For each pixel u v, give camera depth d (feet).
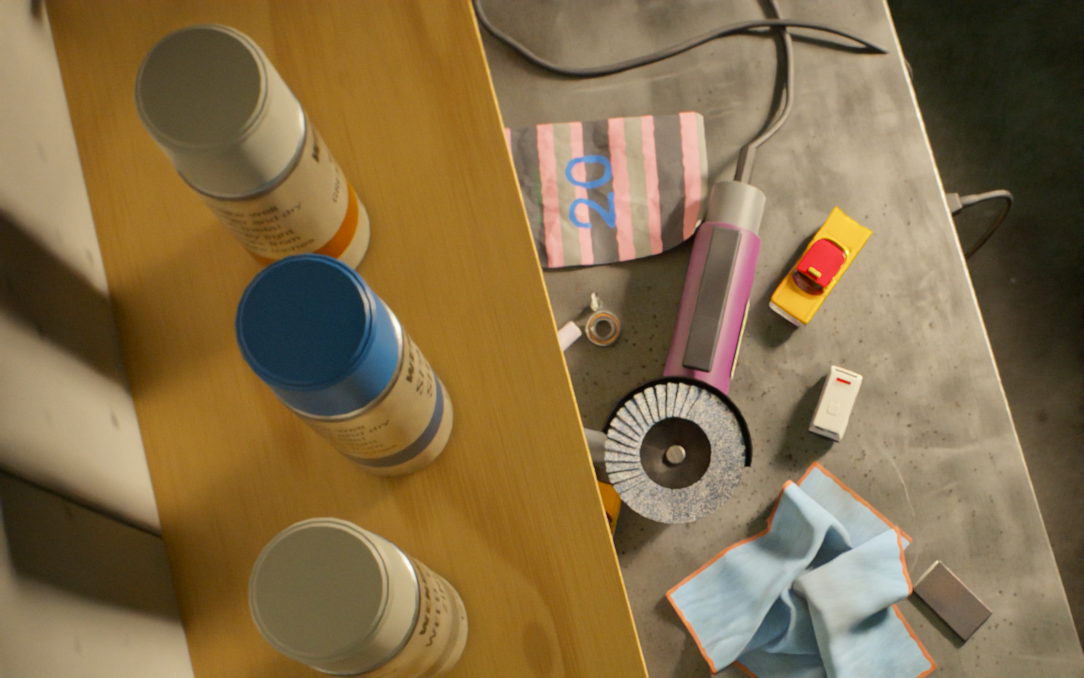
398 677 2.559
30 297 2.520
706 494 4.284
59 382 2.549
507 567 2.886
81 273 2.812
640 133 4.705
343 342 2.263
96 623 2.428
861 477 4.596
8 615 2.111
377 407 2.439
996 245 7.803
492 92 3.025
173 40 2.324
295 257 2.285
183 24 3.027
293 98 2.483
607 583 2.888
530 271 2.973
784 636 4.498
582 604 2.880
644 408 4.317
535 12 4.784
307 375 2.254
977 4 7.995
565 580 2.886
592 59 4.767
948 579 4.542
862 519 4.571
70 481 2.479
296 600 2.204
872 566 4.490
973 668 4.521
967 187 7.844
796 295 4.602
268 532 2.883
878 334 4.664
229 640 2.851
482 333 2.952
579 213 4.673
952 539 4.577
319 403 2.329
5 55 2.714
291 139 2.440
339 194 2.719
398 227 2.978
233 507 2.888
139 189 2.974
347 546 2.218
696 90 4.762
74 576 2.388
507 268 2.973
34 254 2.592
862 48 4.799
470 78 3.028
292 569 2.211
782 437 4.607
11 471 2.262
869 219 4.717
